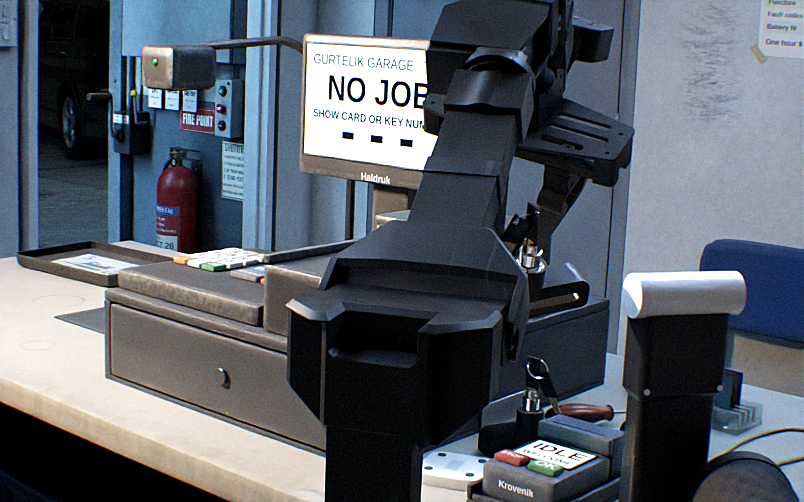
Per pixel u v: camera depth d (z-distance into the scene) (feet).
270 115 13.045
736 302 3.233
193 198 14.626
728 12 10.326
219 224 14.765
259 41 5.411
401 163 4.924
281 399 4.036
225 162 14.574
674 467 3.314
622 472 3.356
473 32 2.470
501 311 1.939
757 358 10.518
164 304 4.419
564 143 2.893
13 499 5.816
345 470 1.836
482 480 3.636
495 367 1.858
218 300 4.265
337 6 13.177
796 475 3.917
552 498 3.451
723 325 3.252
